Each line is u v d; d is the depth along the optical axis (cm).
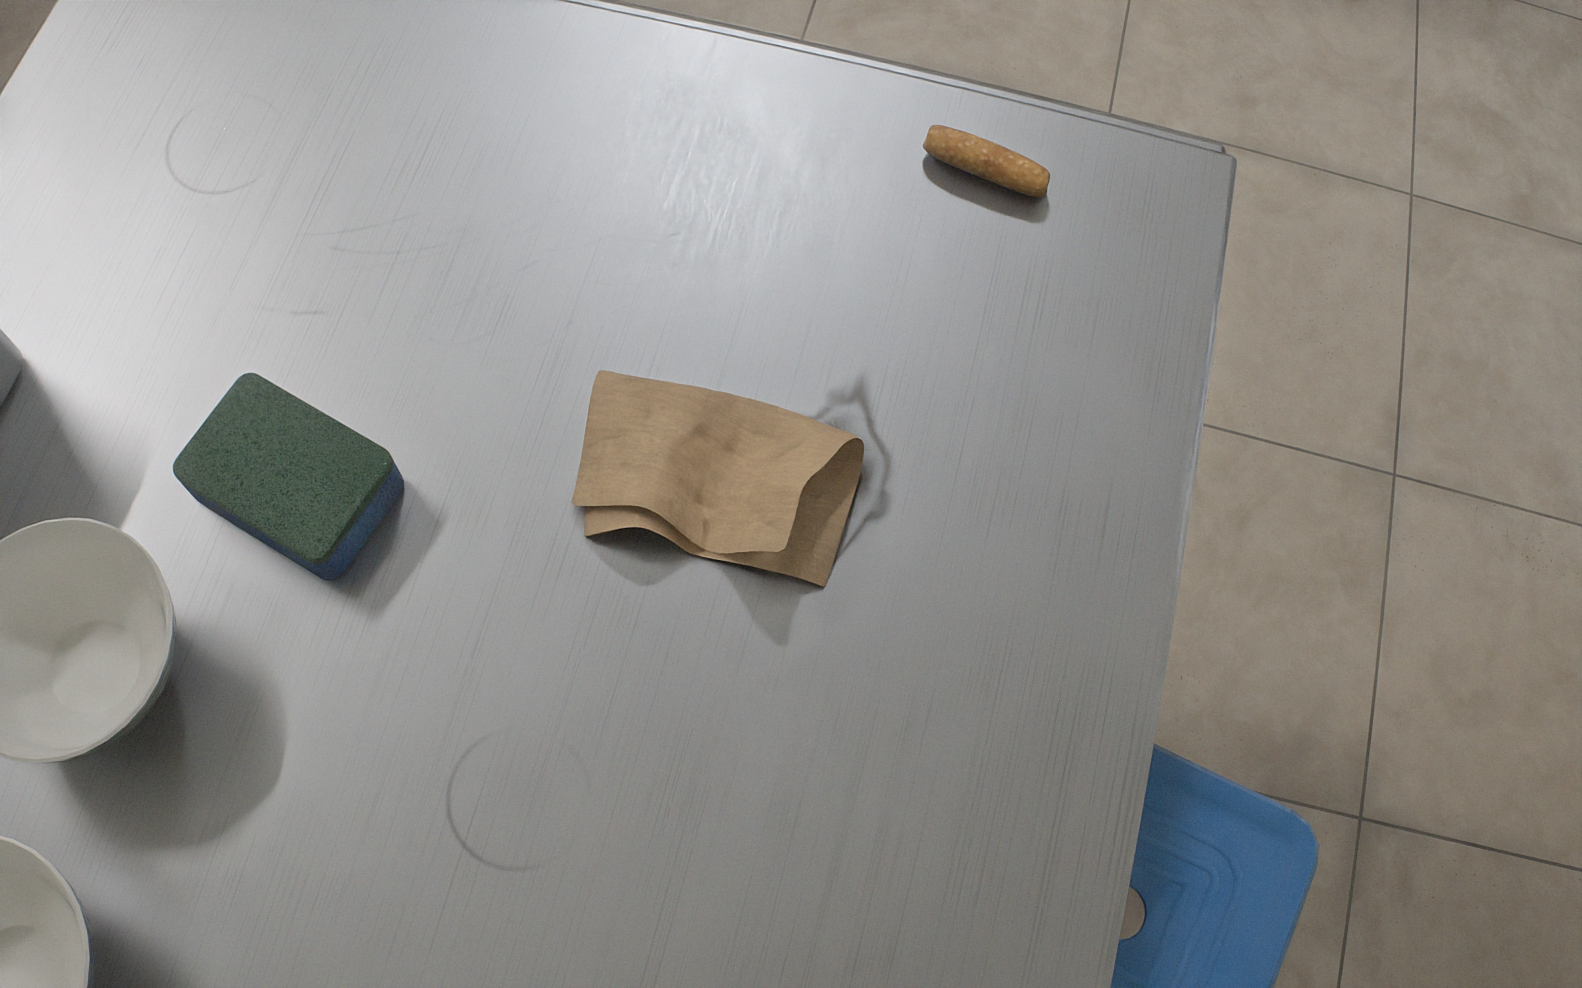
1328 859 136.4
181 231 73.5
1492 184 169.7
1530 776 140.2
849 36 174.5
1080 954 60.6
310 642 65.0
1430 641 145.7
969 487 69.1
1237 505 151.2
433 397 70.1
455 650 65.1
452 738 63.5
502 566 66.7
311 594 65.9
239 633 65.0
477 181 75.2
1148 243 75.0
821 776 63.4
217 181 74.8
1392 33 178.7
